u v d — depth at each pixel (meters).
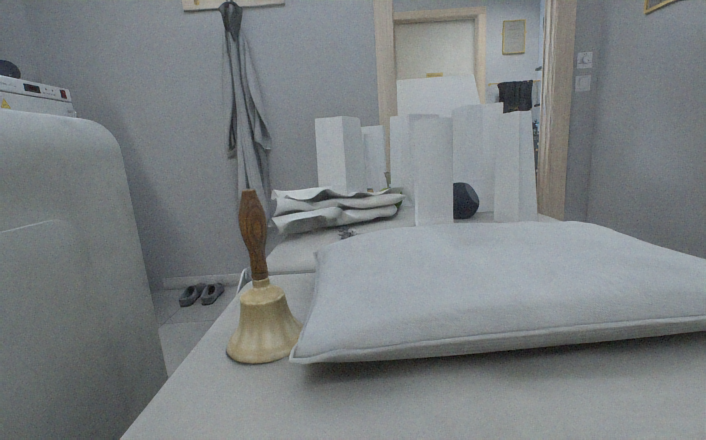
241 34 1.906
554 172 2.156
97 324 0.384
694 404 0.248
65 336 0.341
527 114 0.745
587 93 2.071
